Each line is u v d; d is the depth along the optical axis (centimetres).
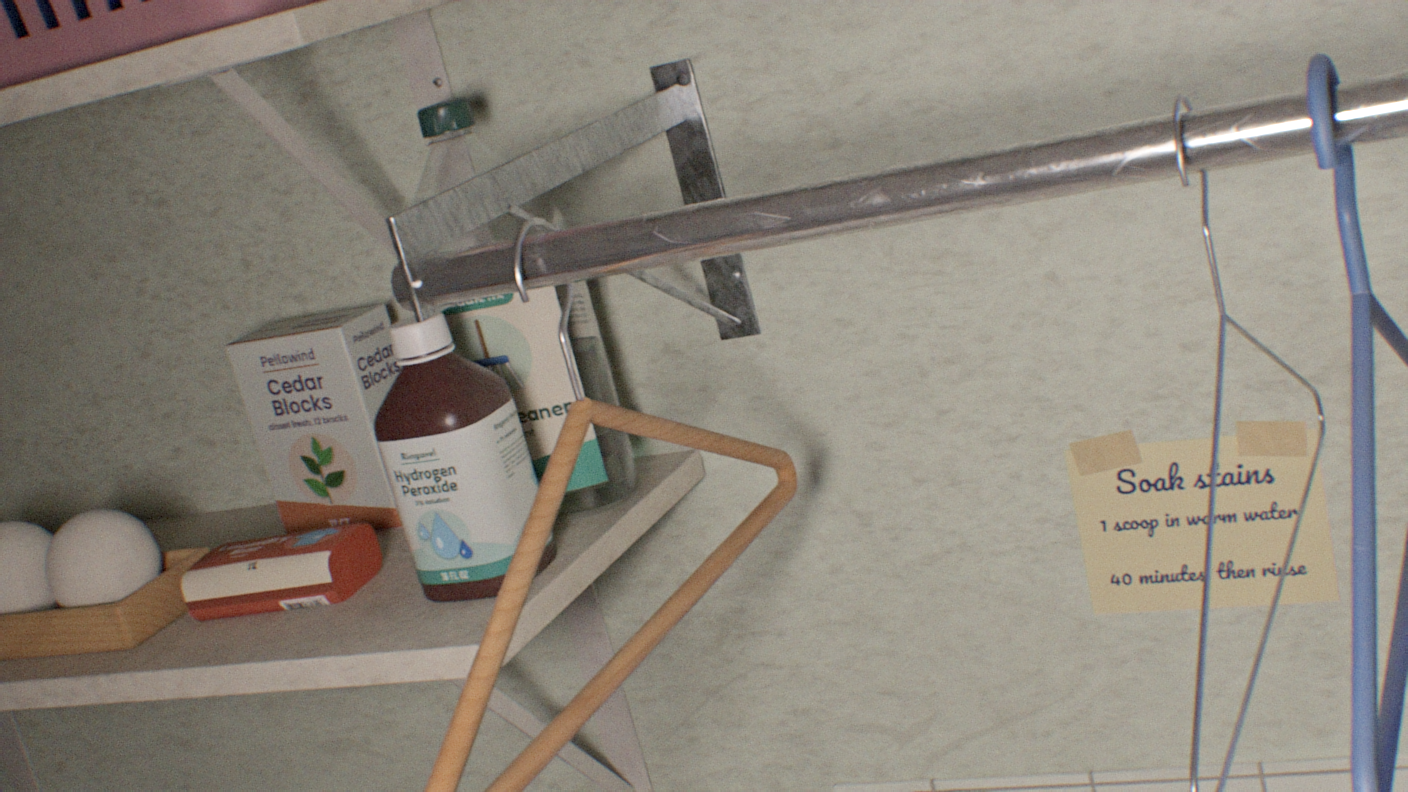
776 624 130.5
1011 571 122.8
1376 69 105.1
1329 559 114.6
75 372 147.0
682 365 127.1
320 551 115.1
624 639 135.6
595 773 134.0
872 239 119.3
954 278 118.1
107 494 149.7
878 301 120.5
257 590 116.3
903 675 128.1
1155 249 112.9
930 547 124.4
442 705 143.6
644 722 137.2
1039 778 126.0
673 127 121.6
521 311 116.3
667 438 98.9
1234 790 121.0
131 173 139.1
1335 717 117.6
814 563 128.0
